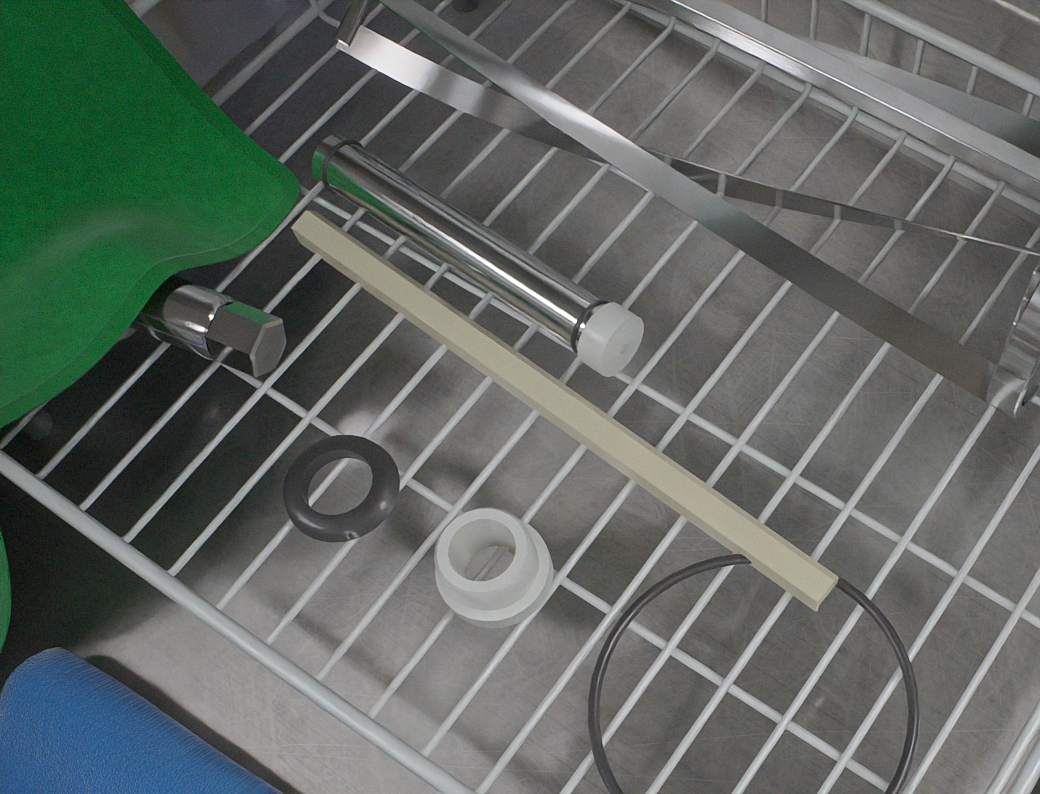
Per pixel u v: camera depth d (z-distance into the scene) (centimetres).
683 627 37.9
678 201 38.3
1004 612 41.4
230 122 43.5
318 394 44.0
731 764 39.3
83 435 40.1
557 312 39.5
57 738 36.8
